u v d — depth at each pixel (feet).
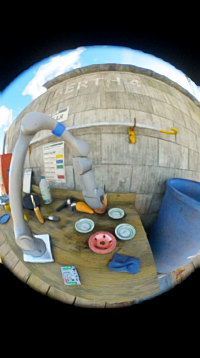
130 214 1.394
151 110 1.252
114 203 1.795
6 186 1.508
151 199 1.858
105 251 0.624
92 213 1.473
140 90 1.067
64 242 0.728
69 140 0.795
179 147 1.360
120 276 0.286
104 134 1.618
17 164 0.352
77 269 0.367
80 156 0.964
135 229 0.993
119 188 1.880
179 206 0.627
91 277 0.284
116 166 1.764
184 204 0.540
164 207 1.014
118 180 1.836
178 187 1.428
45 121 0.449
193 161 1.315
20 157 0.369
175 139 1.344
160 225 0.962
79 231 0.923
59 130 0.646
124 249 0.665
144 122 1.400
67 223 1.125
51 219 1.095
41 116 0.385
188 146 1.255
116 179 1.836
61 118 1.584
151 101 1.145
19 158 0.361
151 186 1.759
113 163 1.761
